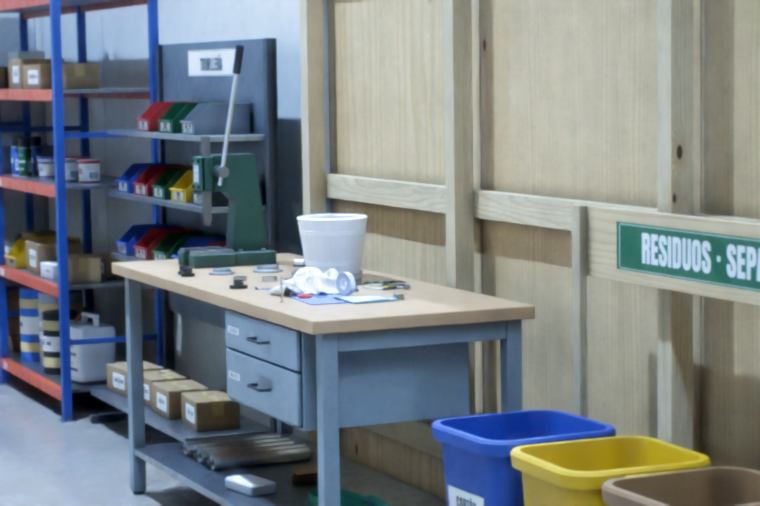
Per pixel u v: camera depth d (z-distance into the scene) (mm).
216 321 8423
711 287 4952
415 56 6877
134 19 9763
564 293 5993
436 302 5958
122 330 10234
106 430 8762
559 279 6017
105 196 10395
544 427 5536
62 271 8932
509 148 6271
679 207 5216
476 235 6516
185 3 9032
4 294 10069
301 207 7847
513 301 5954
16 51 10611
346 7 7411
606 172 5728
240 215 7209
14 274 9728
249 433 7798
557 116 5976
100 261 9100
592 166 5800
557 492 4781
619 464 5117
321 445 5649
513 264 6287
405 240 7032
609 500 4507
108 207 10354
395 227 7106
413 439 6946
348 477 6798
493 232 6403
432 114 6776
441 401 5888
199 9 8857
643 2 5496
